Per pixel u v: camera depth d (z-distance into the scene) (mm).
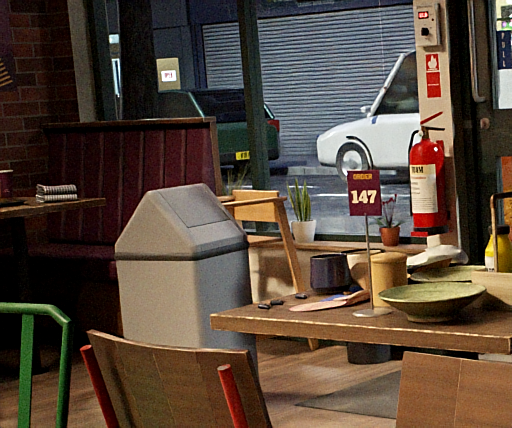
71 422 4856
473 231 5585
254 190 5951
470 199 5563
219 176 6247
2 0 6636
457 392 1767
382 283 2510
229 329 2517
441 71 5439
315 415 4766
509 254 2429
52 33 6881
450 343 2224
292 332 2425
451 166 5498
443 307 2287
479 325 2269
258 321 2469
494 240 2392
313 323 2392
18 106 6753
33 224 6873
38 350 5792
